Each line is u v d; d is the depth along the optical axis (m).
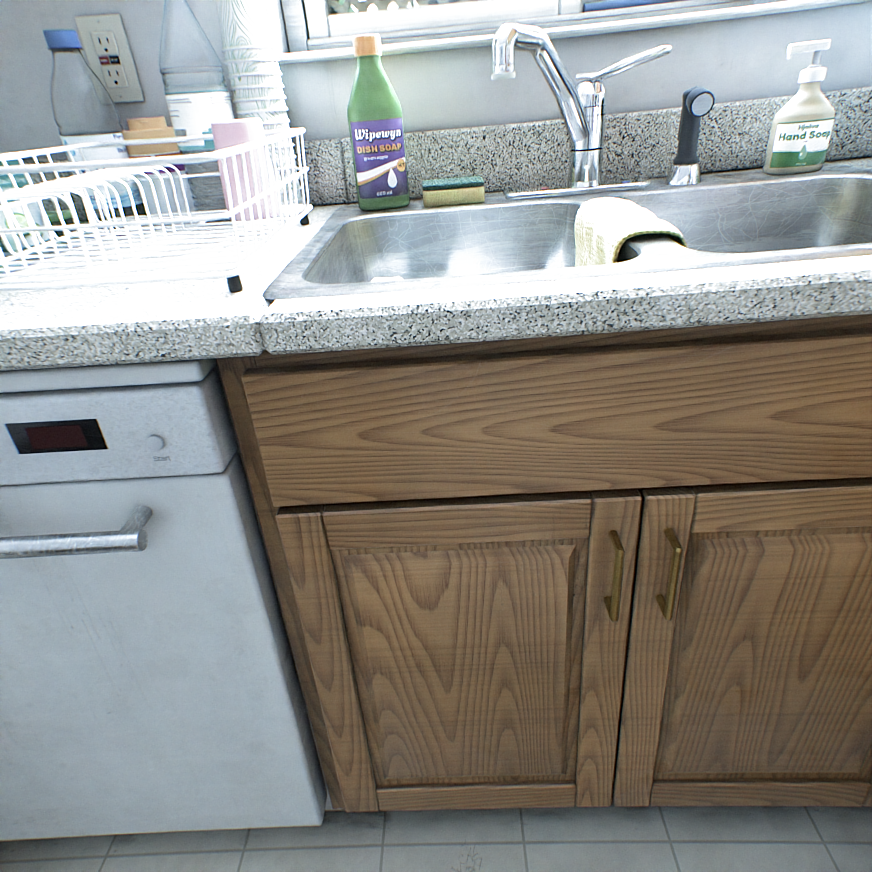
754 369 0.578
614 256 0.666
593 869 0.964
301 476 0.647
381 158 0.929
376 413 0.608
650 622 0.736
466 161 1.030
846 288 0.514
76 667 0.781
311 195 1.061
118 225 0.556
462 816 1.045
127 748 0.859
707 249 0.953
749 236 0.944
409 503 0.672
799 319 0.574
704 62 0.976
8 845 1.072
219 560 0.693
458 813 1.050
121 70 0.991
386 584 0.718
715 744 0.845
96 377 0.588
